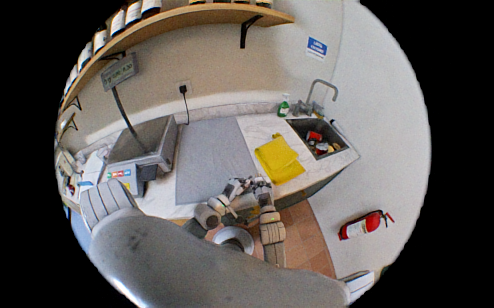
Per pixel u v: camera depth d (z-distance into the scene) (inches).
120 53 7.20
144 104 18.99
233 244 17.09
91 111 10.34
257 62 20.22
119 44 4.03
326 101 31.10
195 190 15.40
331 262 24.26
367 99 16.03
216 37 14.37
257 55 18.97
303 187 16.55
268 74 22.87
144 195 13.45
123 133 15.58
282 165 18.83
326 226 34.58
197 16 7.18
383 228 8.57
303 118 30.36
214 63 18.44
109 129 17.57
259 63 20.47
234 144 21.87
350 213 23.91
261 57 19.45
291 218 42.92
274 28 14.30
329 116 31.60
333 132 28.21
